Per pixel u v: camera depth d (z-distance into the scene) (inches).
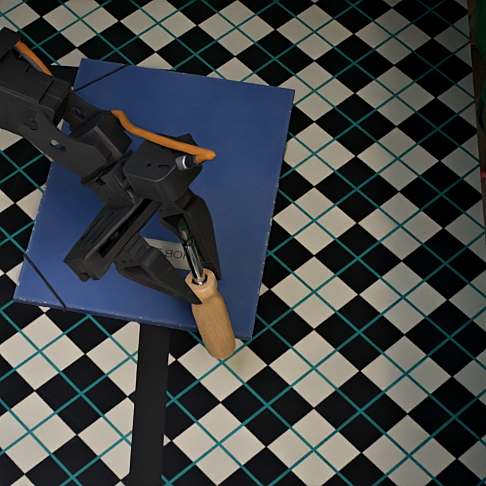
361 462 51.88
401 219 57.77
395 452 52.11
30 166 59.07
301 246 57.01
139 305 55.04
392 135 60.12
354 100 61.14
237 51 62.60
